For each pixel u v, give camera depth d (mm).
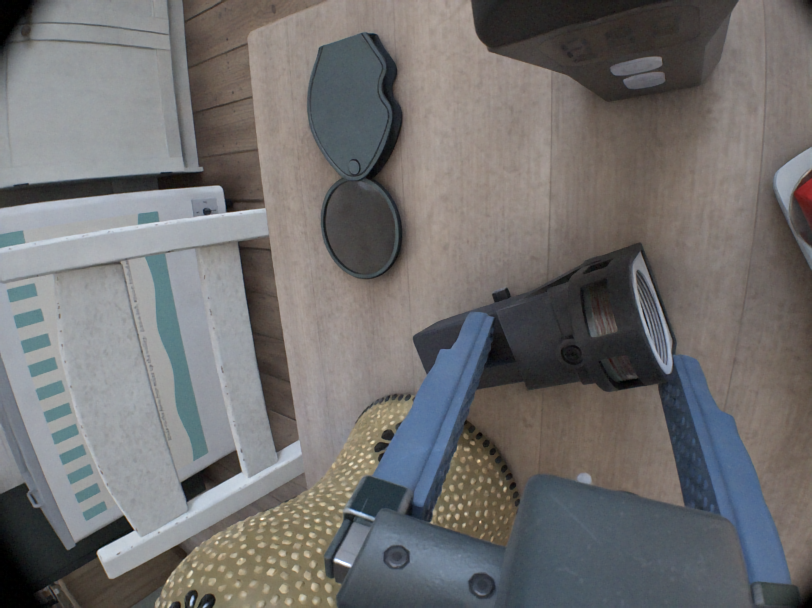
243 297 504
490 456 254
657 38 94
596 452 224
